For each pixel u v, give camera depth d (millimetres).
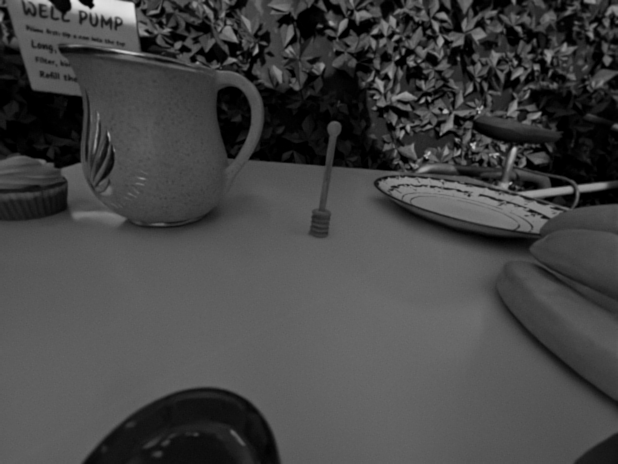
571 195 1519
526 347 157
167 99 198
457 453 101
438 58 1146
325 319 160
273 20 1033
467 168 1083
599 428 117
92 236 221
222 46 996
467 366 139
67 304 149
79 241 211
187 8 978
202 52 1042
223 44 994
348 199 407
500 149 1415
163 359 124
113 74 182
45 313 142
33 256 187
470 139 1366
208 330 142
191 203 233
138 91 189
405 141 1314
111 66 179
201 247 223
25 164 223
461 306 186
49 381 110
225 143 1193
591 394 132
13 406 100
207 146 230
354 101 1180
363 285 197
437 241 291
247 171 512
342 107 1131
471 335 161
